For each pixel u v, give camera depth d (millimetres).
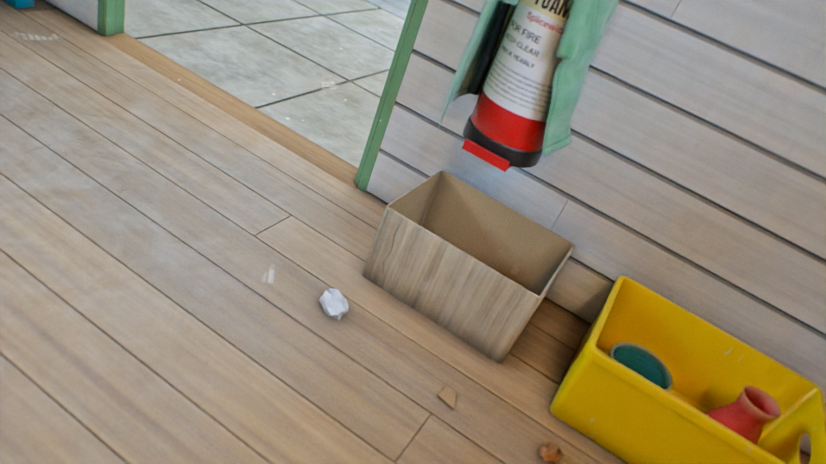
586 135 1102
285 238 1175
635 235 1132
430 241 1042
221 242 1106
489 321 1048
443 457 875
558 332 1206
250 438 802
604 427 968
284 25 2191
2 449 688
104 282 940
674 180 1056
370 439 861
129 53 1609
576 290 1239
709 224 1057
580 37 877
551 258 1200
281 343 955
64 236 992
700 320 1084
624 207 1120
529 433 965
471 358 1065
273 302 1023
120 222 1063
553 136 975
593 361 926
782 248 1013
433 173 1297
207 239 1100
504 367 1073
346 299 1087
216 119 1469
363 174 1391
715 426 861
